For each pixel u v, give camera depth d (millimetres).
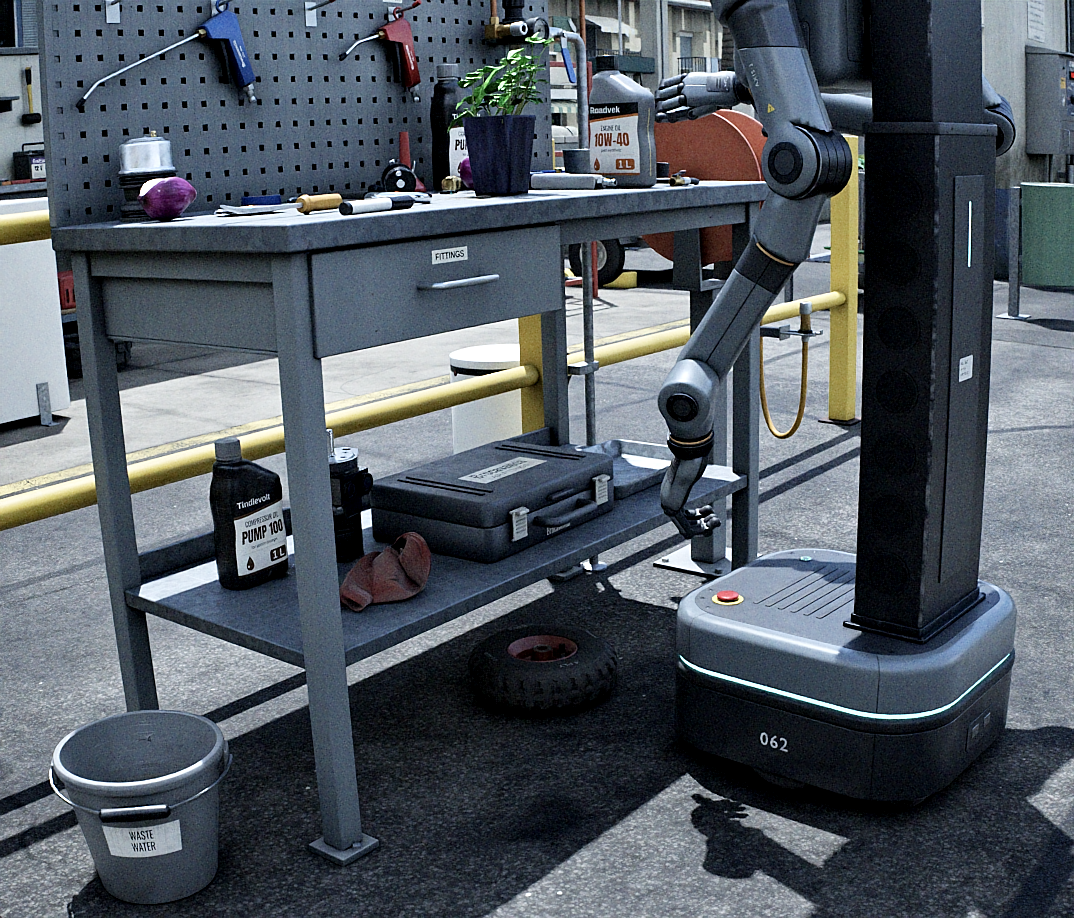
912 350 1662
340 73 2156
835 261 4089
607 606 2639
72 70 1749
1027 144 8308
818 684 1751
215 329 1658
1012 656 1889
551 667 2135
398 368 5499
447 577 1939
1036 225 6205
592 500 2193
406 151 2184
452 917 1570
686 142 2601
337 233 1523
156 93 1871
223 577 1906
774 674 1798
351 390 5046
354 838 1722
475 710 2173
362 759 2005
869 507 1758
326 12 2108
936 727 1711
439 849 1734
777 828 1752
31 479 3826
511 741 2054
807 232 1573
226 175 2026
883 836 1711
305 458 1564
